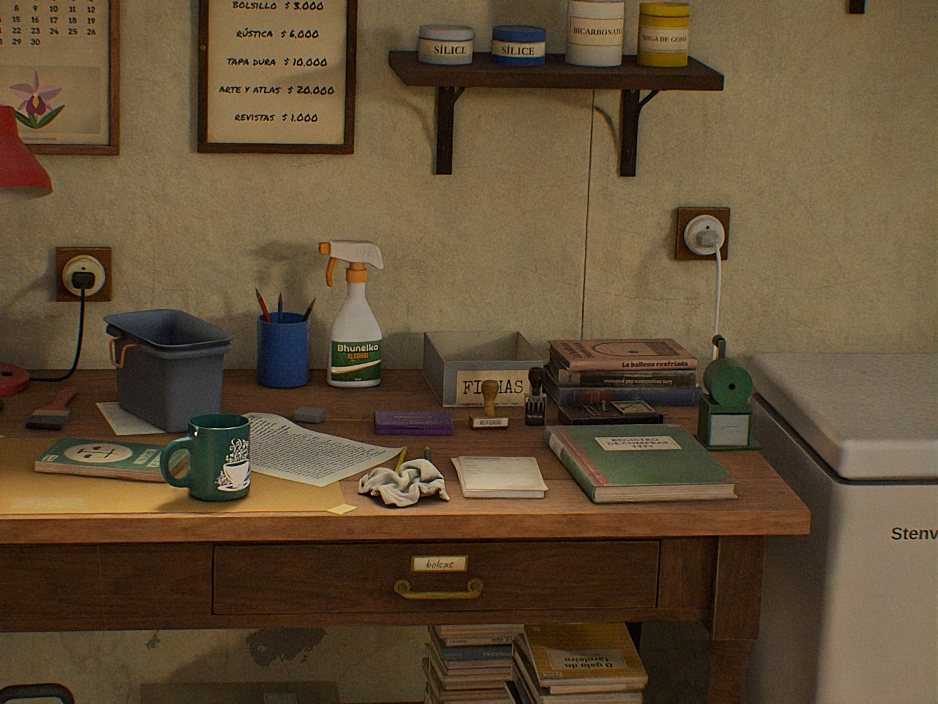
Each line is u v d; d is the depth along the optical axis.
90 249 3.827
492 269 3.943
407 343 3.954
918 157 3.999
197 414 3.553
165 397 3.521
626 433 3.540
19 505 3.186
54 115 3.772
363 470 3.399
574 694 3.473
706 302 4.009
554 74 3.644
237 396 3.755
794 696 3.679
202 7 3.757
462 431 3.611
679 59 3.748
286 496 3.267
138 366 3.577
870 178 3.996
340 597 3.276
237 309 3.900
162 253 3.860
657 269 3.983
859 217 4.010
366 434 3.577
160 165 3.825
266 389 3.803
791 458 3.695
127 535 3.168
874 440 3.457
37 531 3.149
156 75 3.790
